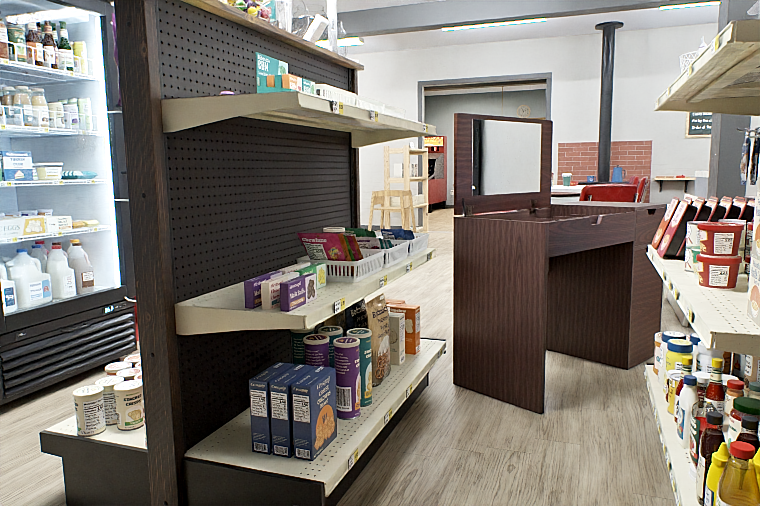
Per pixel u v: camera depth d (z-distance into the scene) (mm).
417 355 2319
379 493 1719
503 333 2341
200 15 1542
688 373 1631
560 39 7913
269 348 1936
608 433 2085
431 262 5996
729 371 1976
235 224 1726
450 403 2374
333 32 2370
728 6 3012
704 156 7517
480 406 2339
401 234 2223
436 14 6205
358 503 1669
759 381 1841
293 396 1475
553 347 3016
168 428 1468
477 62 8328
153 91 1358
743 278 1443
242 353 1785
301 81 1477
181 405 1513
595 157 7937
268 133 1884
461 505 1651
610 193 3312
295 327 1358
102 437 1634
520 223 2225
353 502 1674
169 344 1440
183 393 1528
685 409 1511
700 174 3680
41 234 2524
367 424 1694
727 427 1639
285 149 1992
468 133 2464
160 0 1399
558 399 2398
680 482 1358
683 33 7409
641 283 2737
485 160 2557
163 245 1408
